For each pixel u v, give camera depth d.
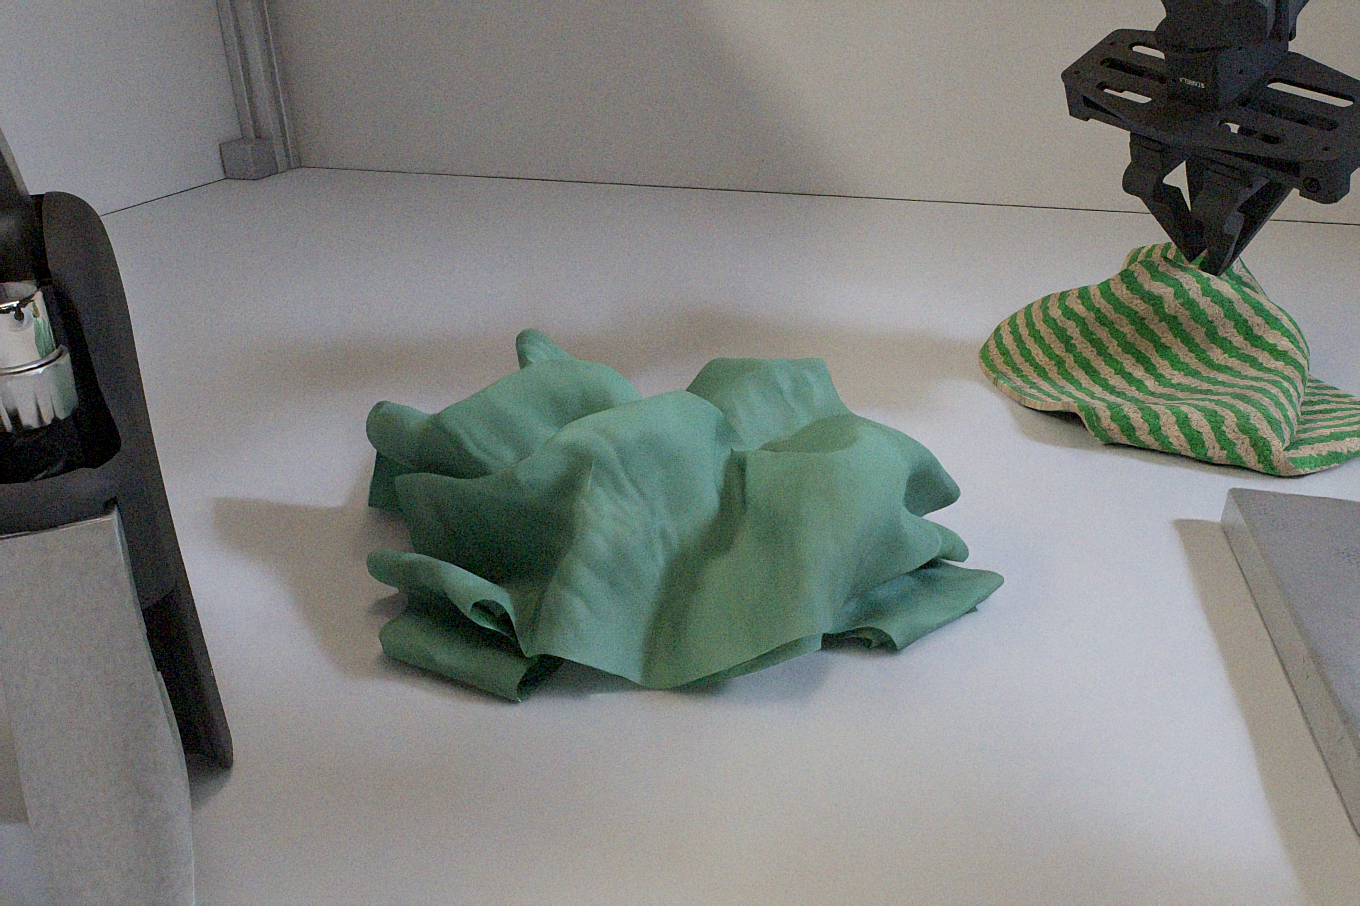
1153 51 0.856
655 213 0.912
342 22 1.027
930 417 0.510
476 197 0.972
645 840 0.266
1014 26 0.875
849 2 0.899
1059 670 0.330
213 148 1.031
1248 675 0.328
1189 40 0.417
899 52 0.907
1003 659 0.335
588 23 0.965
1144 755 0.295
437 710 0.312
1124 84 0.487
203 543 0.401
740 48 0.940
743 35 0.934
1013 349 0.563
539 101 1.011
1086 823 0.272
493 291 0.701
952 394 0.537
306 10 1.031
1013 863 0.260
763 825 0.271
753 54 0.939
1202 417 0.456
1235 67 0.440
